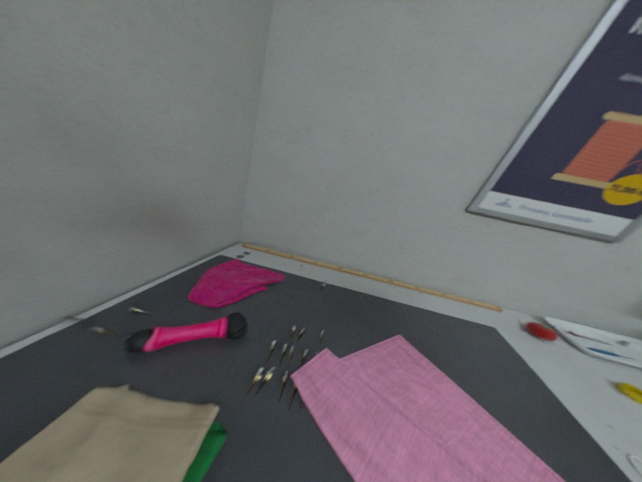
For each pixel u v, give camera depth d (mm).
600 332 693
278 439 259
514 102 526
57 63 255
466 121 561
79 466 196
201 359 338
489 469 273
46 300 340
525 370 466
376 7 502
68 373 281
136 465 204
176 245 558
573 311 727
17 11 217
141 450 216
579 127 517
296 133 656
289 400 305
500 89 521
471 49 501
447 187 638
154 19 324
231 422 266
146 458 211
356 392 336
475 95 535
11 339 319
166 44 353
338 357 397
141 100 351
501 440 311
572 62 469
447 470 262
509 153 562
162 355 331
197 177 531
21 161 259
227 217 729
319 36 545
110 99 314
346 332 466
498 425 332
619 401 436
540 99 515
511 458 291
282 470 233
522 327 648
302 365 365
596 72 472
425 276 780
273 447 251
